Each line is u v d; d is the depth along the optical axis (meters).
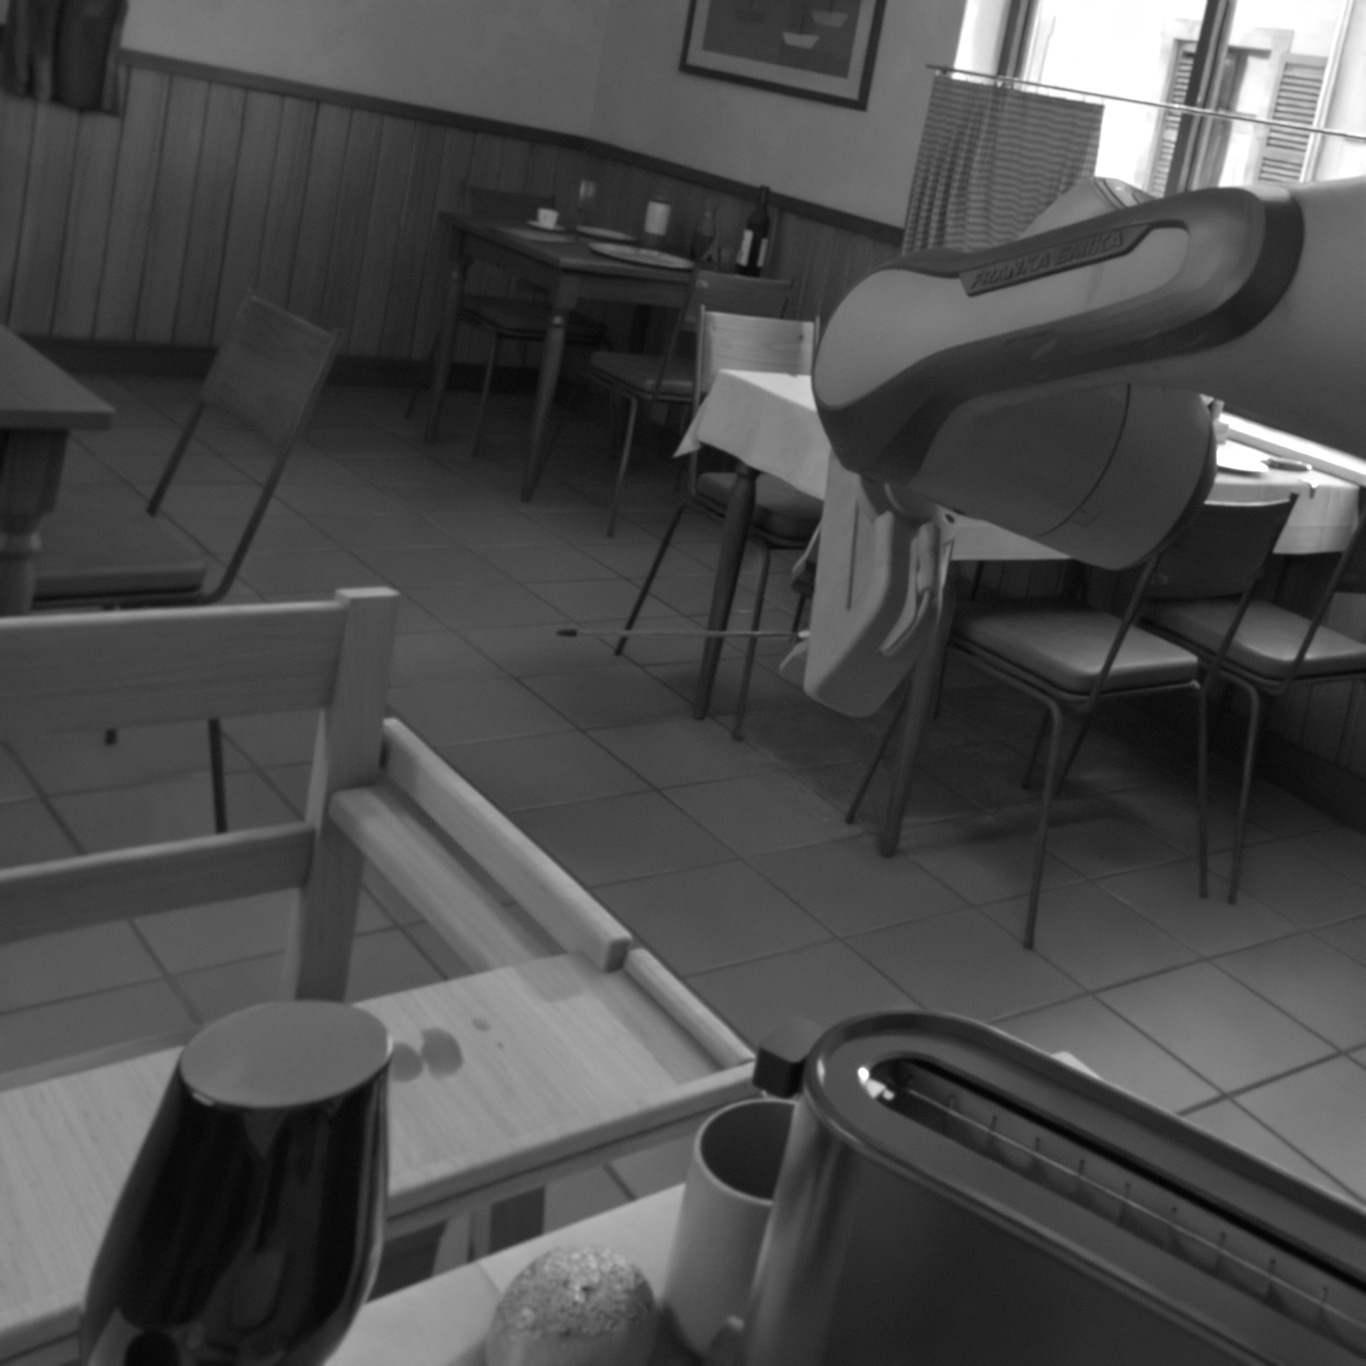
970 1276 0.622
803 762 3.477
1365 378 0.526
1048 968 2.837
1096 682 2.910
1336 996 2.976
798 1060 0.701
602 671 3.762
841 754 3.561
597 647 3.907
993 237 4.704
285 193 5.796
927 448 0.659
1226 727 4.053
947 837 3.262
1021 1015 2.674
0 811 2.726
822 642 0.819
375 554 4.268
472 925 1.188
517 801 3.050
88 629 1.225
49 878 1.237
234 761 3.010
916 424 0.647
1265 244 0.536
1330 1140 2.532
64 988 2.307
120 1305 0.617
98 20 5.285
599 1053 1.046
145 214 5.539
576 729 3.417
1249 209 0.546
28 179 5.318
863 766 3.522
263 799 2.894
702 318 3.871
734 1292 0.793
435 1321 0.802
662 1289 0.844
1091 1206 0.689
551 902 1.188
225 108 5.619
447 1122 0.960
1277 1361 0.579
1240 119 4.086
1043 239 0.617
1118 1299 0.599
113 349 5.557
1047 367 0.593
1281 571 3.980
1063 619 3.237
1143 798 3.682
